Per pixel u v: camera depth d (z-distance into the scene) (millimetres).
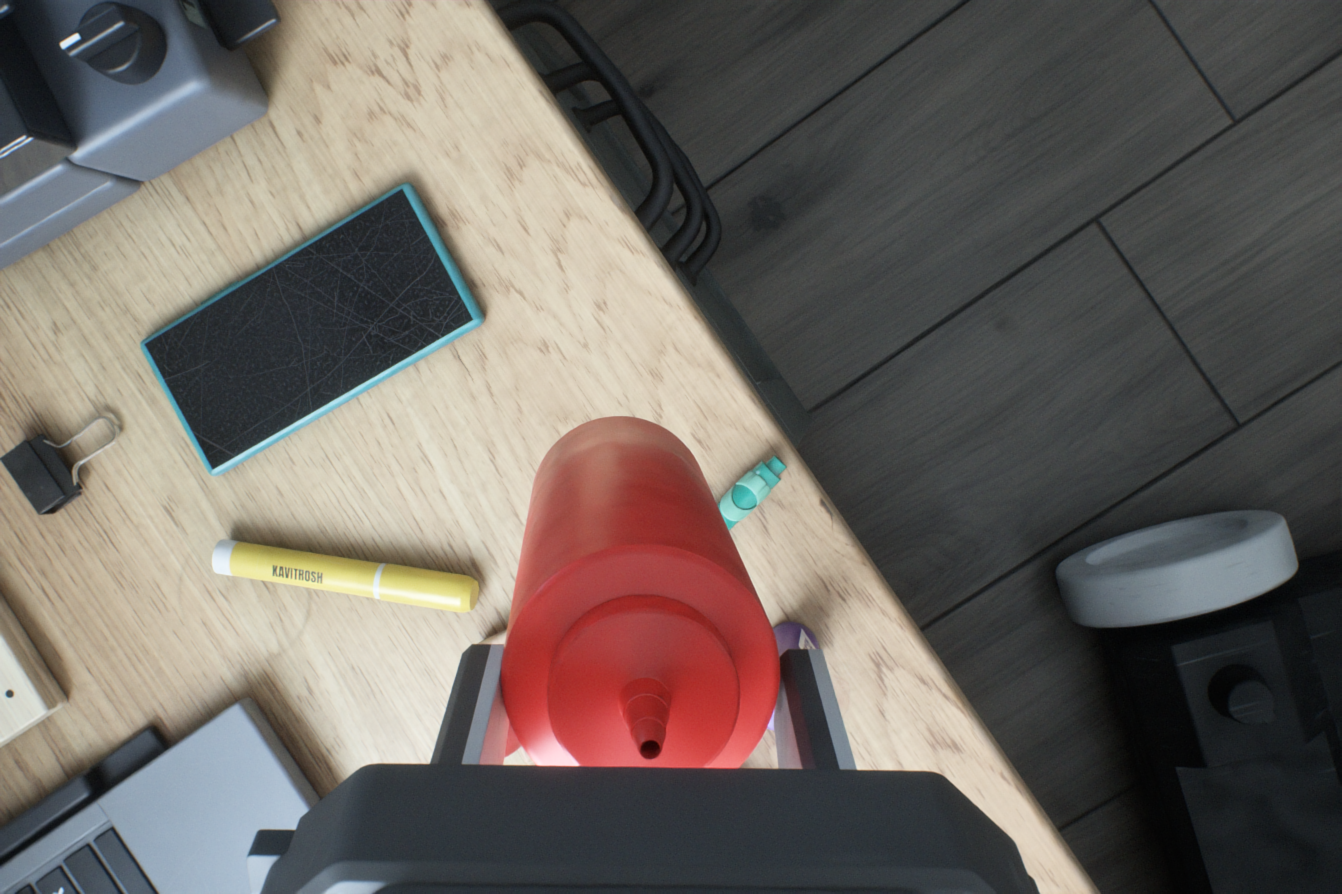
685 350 567
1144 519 1258
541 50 1004
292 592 602
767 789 198
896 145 1263
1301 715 1049
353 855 183
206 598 609
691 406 568
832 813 193
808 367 1293
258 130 587
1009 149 1248
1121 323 1246
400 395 587
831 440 1295
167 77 522
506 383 580
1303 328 1223
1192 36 1216
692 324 565
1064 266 1250
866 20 1258
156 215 597
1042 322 1257
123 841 603
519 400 579
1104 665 1275
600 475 315
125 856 601
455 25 570
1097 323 1250
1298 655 1060
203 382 591
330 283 578
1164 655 1064
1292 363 1227
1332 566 1147
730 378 565
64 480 603
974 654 1292
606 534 258
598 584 248
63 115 530
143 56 508
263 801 588
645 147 642
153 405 605
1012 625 1284
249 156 588
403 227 571
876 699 567
